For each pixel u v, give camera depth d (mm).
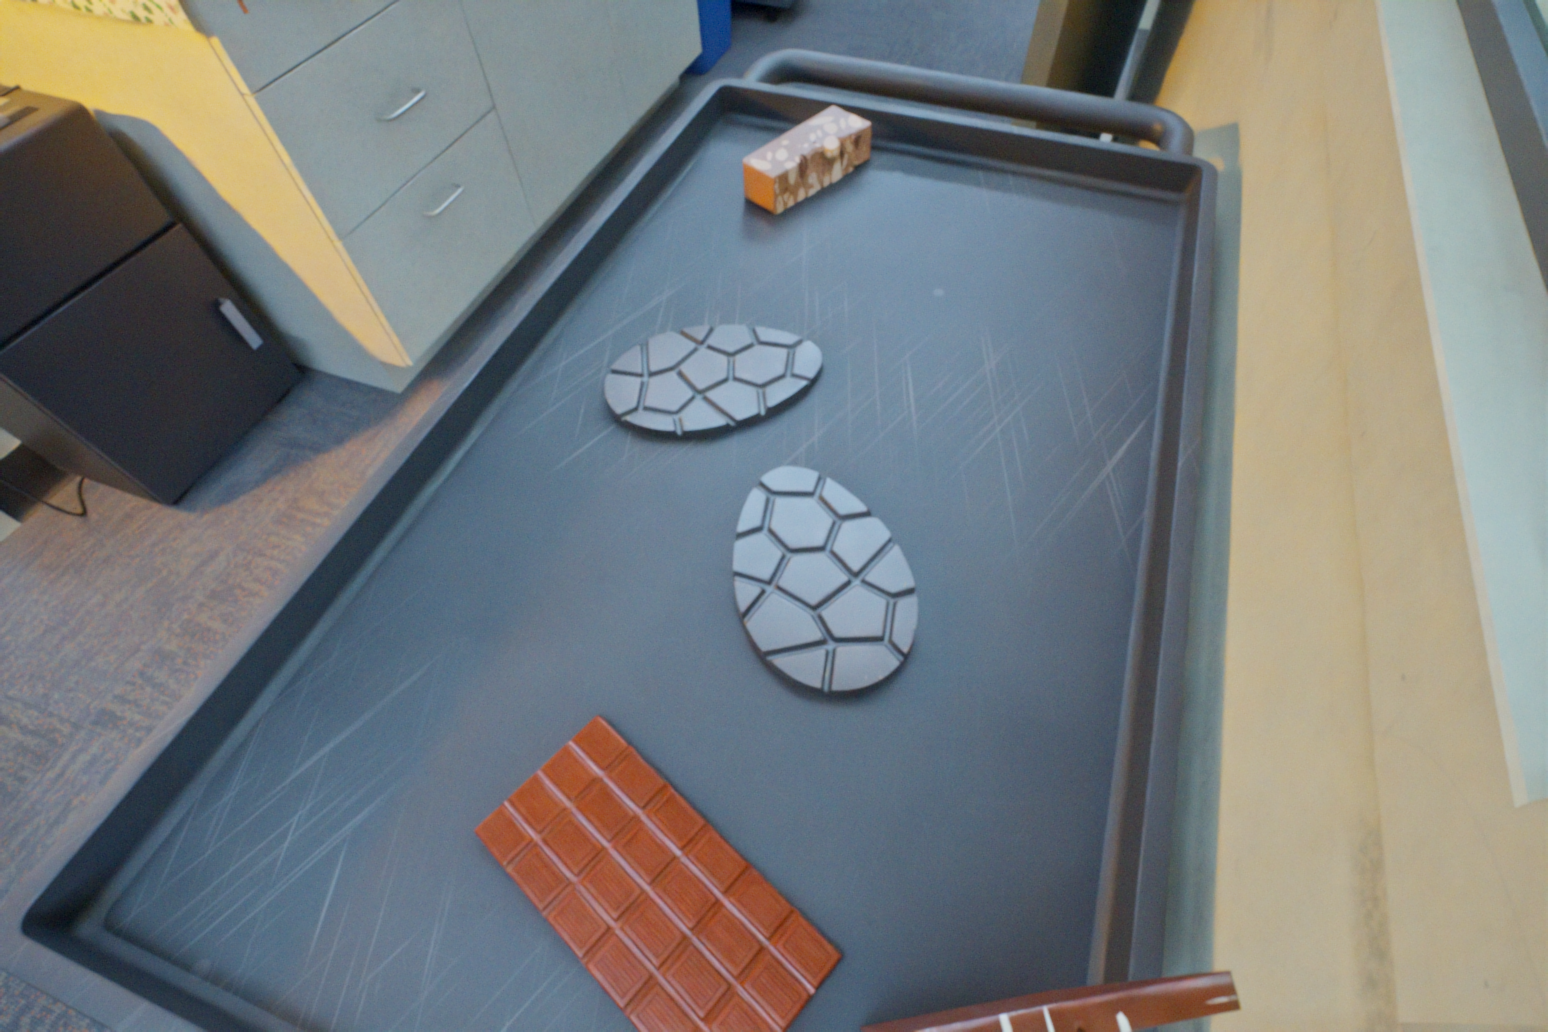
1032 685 373
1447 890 169
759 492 433
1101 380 493
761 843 333
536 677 378
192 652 1275
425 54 1323
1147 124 640
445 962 307
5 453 1387
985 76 2395
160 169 1275
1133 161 599
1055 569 411
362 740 360
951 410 479
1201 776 340
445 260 1510
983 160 639
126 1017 272
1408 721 197
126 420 1279
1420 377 239
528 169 1672
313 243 1292
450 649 388
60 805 1132
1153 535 418
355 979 304
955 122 623
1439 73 334
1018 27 2592
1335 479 299
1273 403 386
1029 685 373
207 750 351
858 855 329
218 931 314
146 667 1260
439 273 1504
